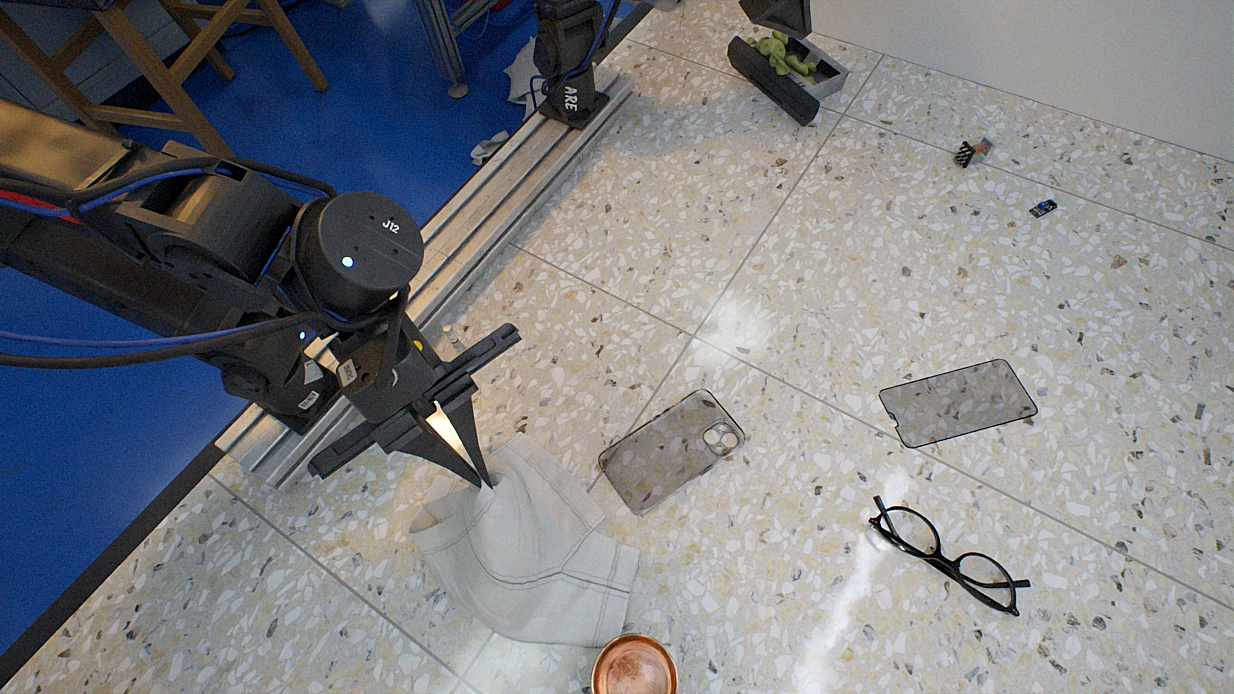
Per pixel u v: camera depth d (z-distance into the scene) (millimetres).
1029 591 563
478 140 2006
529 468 648
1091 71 789
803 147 842
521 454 655
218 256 371
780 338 705
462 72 2063
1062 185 781
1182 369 654
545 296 754
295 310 561
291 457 636
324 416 652
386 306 421
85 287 472
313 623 593
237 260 378
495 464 587
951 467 622
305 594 606
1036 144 816
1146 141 806
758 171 827
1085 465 614
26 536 1471
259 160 2031
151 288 495
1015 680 531
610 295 749
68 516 1488
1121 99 794
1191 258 718
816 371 682
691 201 810
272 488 661
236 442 651
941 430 640
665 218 799
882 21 885
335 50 2283
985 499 605
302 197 1938
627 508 625
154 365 1677
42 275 467
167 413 1604
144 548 639
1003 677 533
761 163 833
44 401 1647
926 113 856
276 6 1900
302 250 376
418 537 598
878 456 632
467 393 437
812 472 629
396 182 1941
